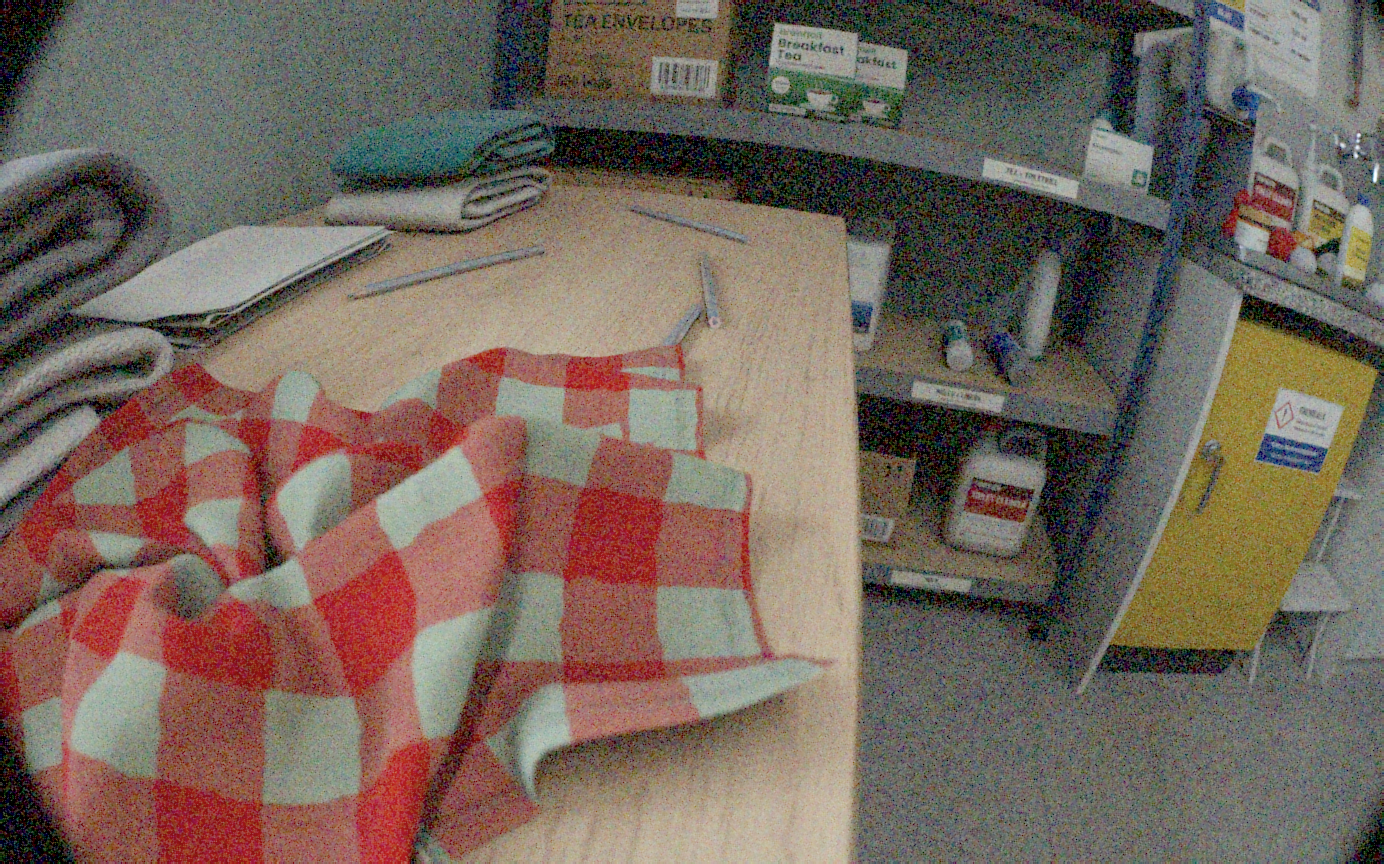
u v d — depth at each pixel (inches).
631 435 11.41
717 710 5.47
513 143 26.02
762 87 56.20
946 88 53.57
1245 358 37.79
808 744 6.52
